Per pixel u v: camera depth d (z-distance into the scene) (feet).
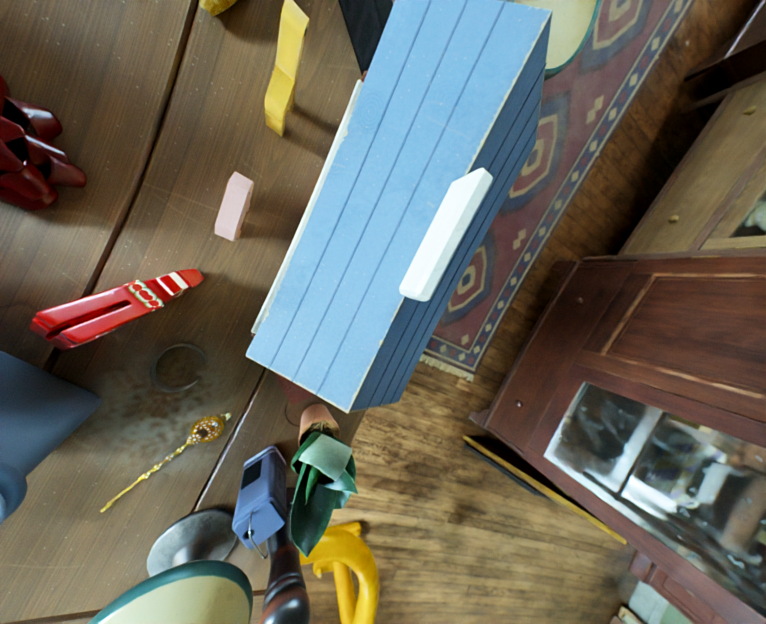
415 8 0.626
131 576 1.187
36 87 0.816
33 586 1.081
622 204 5.290
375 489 4.838
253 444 1.236
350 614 3.888
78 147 0.857
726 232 4.003
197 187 0.957
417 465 5.079
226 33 0.912
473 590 6.348
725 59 4.652
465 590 6.253
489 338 4.994
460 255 0.771
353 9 0.947
